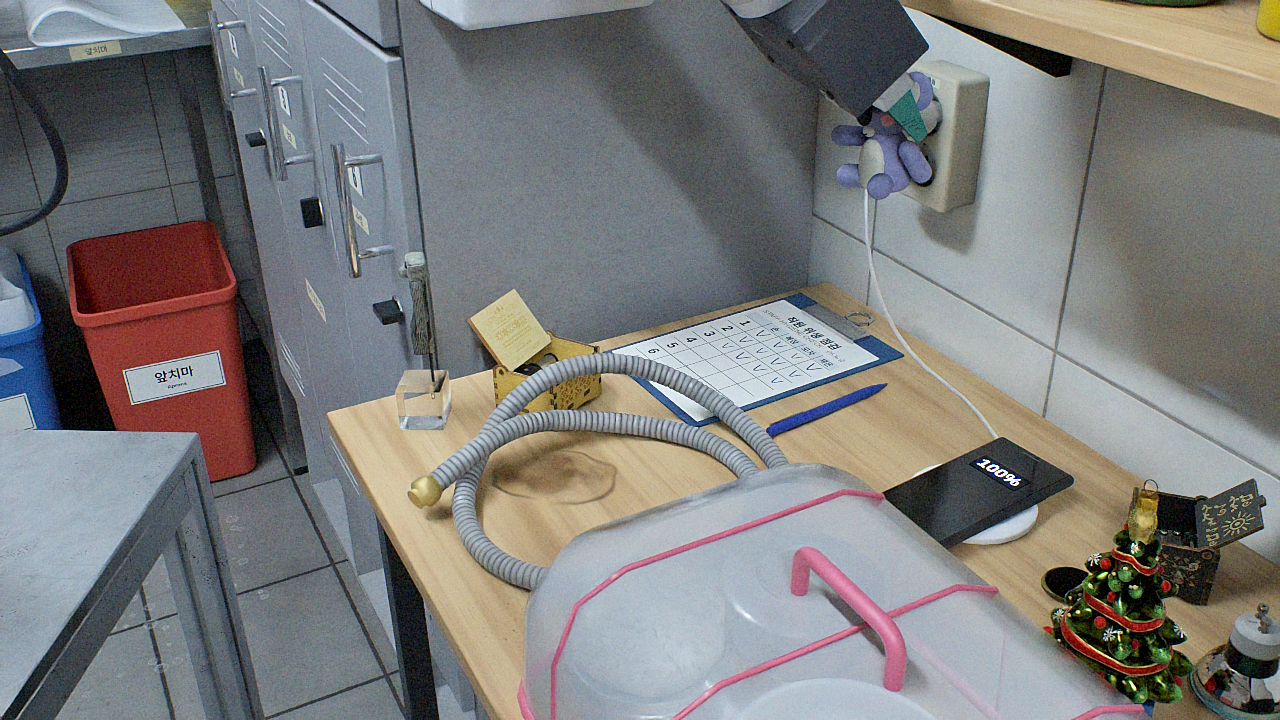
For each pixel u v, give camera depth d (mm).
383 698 1748
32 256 2437
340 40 1100
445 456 983
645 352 1127
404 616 1133
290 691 1763
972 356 1098
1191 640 779
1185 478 910
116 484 968
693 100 1140
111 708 1739
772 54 758
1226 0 691
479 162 1061
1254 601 812
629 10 1067
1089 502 914
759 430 971
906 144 751
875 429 1009
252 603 1938
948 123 997
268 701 1746
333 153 1044
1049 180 960
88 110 2369
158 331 2043
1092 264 941
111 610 890
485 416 1037
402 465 973
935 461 966
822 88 710
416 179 1046
